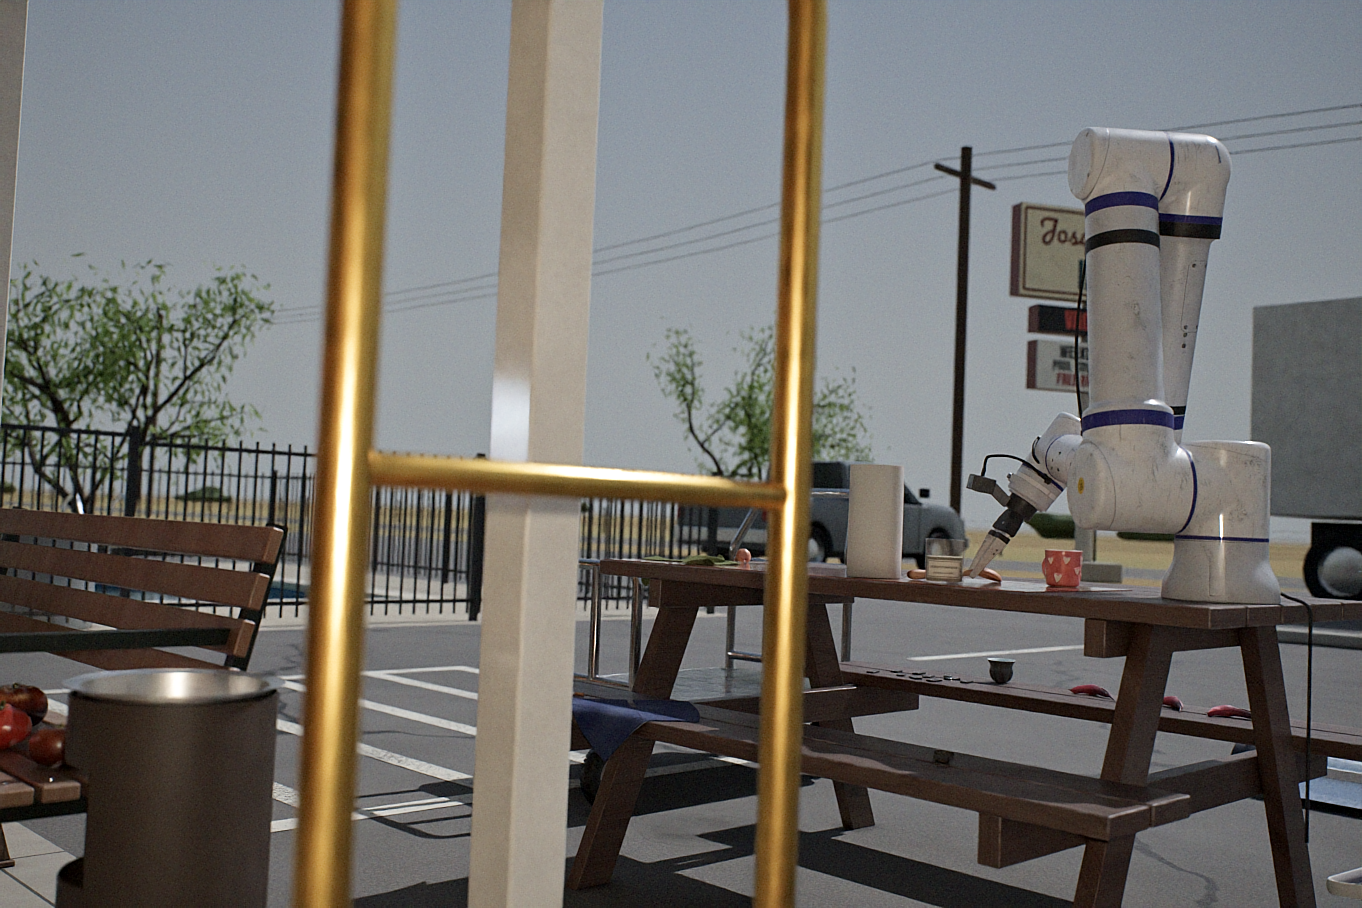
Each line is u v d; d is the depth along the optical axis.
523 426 1.655
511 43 1.727
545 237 1.661
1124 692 2.228
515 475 0.937
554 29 1.673
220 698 1.576
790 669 1.154
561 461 1.677
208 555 2.111
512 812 1.623
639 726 2.539
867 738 2.442
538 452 1.651
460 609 10.848
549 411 1.664
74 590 2.450
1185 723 2.881
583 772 3.591
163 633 1.896
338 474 0.831
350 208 0.839
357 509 0.835
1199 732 2.857
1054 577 2.600
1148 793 2.027
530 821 1.639
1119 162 2.377
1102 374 2.340
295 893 0.823
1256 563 2.273
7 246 3.449
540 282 1.656
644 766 3.015
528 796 1.637
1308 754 2.257
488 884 1.647
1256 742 2.626
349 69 0.844
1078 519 2.338
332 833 0.822
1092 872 2.126
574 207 1.695
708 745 2.418
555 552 1.670
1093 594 2.387
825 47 1.191
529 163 1.682
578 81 1.701
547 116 1.666
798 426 1.164
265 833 1.643
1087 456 2.311
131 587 2.276
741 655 4.658
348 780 0.830
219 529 2.106
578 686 3.011
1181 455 2.297
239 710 1.586
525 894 1.633
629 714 2.588
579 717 2.656
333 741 0.824
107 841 1.526
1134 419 2.283
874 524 2.632
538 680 1.649
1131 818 1.891
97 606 2.349
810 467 1.174
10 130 3.456
